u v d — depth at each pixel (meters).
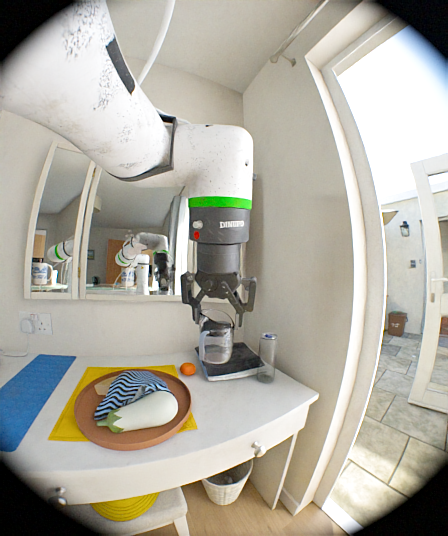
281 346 0.610
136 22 0.413
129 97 0.101
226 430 0.283
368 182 0.426
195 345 0.739
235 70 0.769
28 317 0.423
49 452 0.134
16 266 0.417
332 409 0.372
